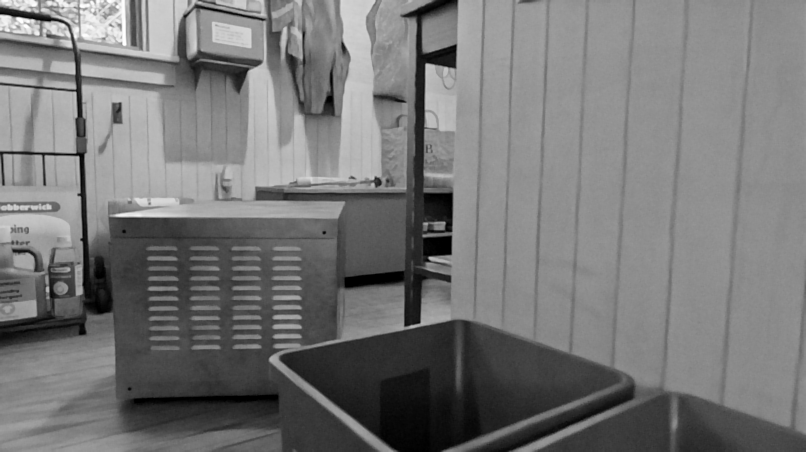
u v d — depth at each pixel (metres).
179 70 2.099
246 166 2.291
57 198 1.672
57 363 1.338
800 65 0.463
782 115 0.476
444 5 0.959
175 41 2.056
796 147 0.468
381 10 2.533
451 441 0.804
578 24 0.650
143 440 0.960
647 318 0.590
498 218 0.777
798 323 0.472
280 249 1.097
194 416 1.058
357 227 2.259
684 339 0.557
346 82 2.546
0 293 1.453
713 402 0.514
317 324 1.123
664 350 0.578
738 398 0.516
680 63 0.549
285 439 0.608
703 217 0.536
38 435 0.972
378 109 2.669
